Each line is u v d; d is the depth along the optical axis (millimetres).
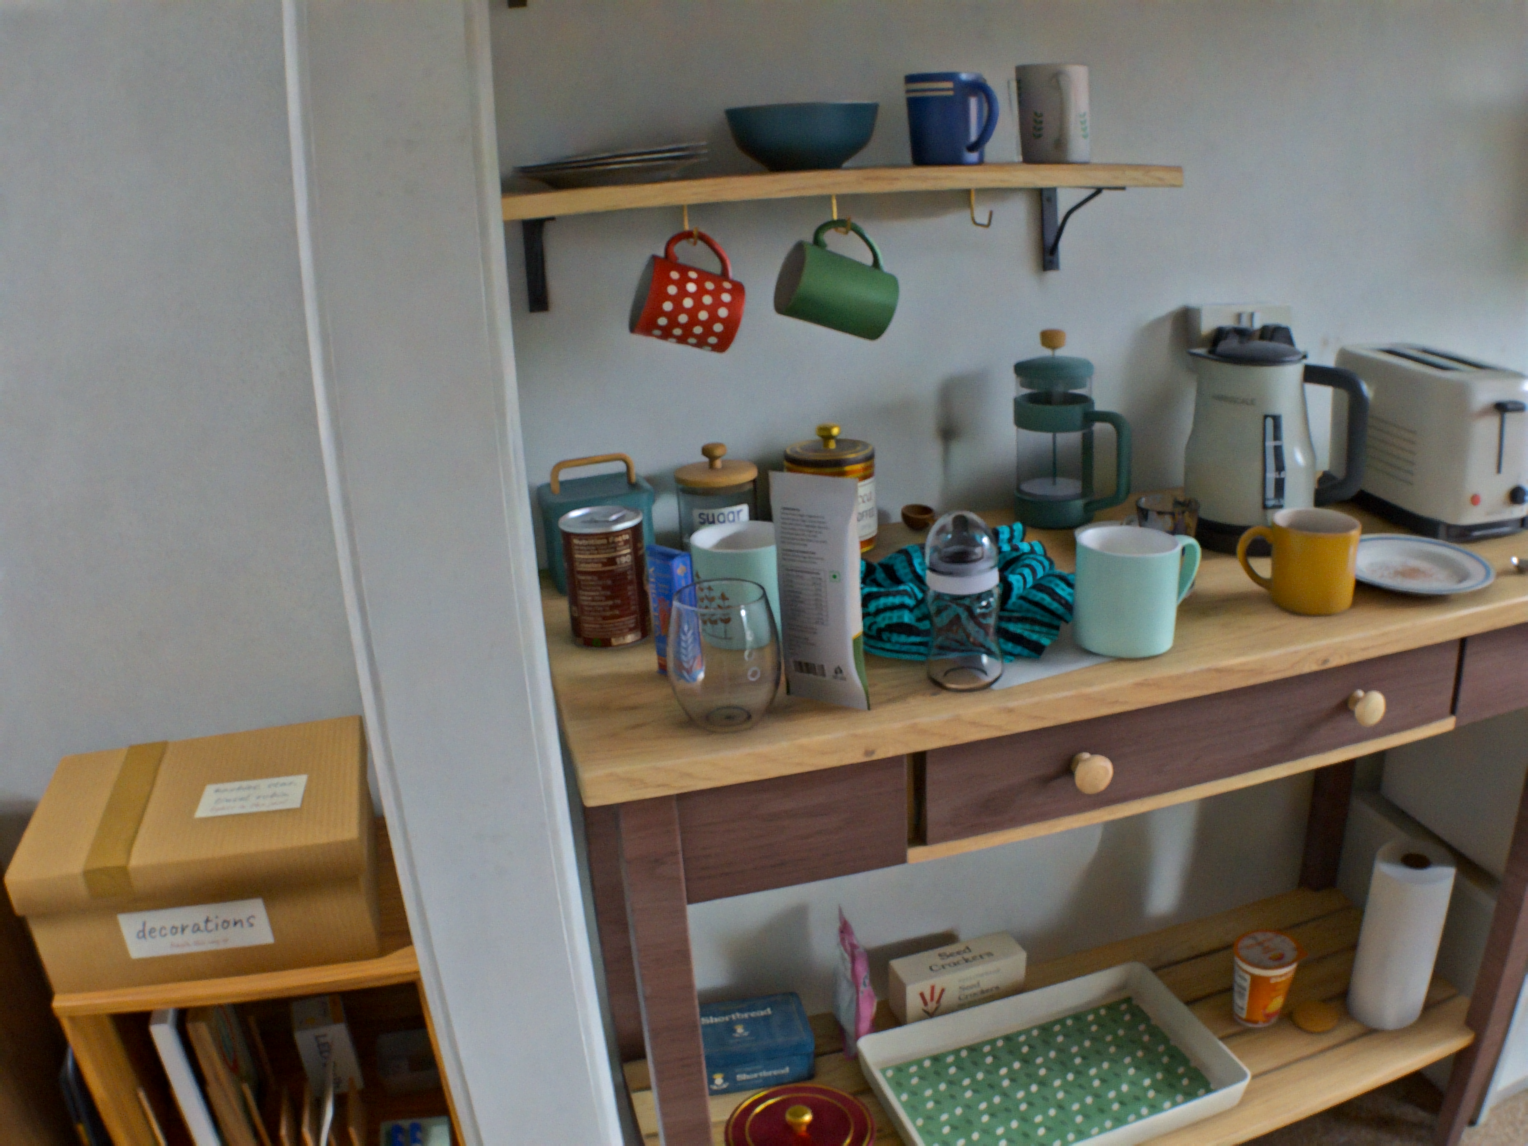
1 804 1340
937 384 1482
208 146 1195
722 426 1434
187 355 1257
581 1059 980
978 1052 1546
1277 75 1467
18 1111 1175
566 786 1519
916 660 1119
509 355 827
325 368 780
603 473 1416
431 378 795
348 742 1304
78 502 1269
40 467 1245
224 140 1198
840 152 1202
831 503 974
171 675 1355
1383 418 1380
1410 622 1120
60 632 1304
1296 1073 1431
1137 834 1763
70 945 1073
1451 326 1651
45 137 1139
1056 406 1399
